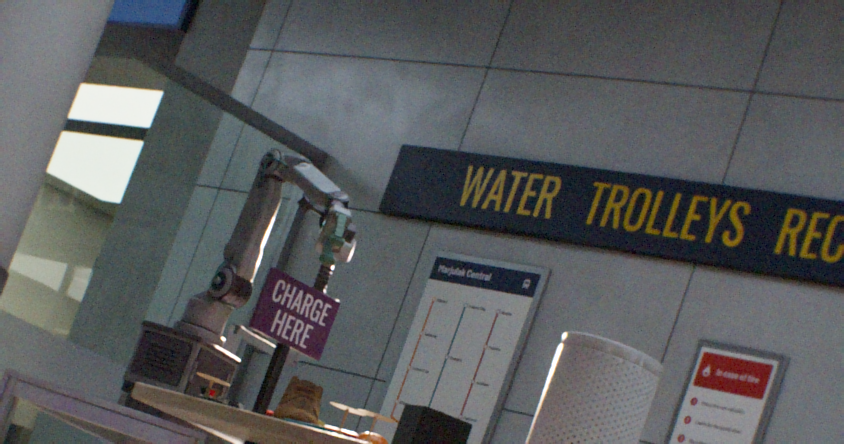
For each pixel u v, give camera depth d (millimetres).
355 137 8334
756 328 6791
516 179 7639
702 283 6993
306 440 4240
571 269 7387
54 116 6329
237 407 4514
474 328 7569
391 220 8050
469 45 8085
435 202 7870
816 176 6824
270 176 5049
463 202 7775
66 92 6350
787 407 6614
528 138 7724
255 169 8665
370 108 8333
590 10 7728
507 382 7386
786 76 7036
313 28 8721
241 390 8287
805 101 6950
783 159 6935
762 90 7084
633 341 7105
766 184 6948
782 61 7067
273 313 4804
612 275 7257
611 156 7434
